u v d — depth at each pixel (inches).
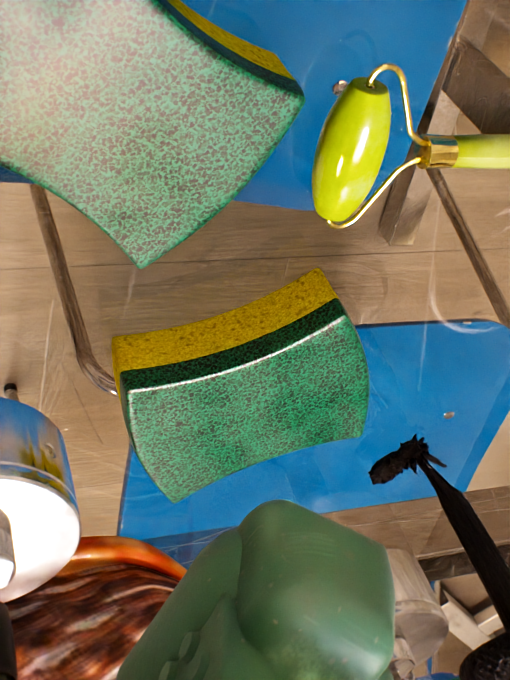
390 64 10.47
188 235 10.48
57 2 8.25
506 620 13.95
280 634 3.06
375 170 11.06
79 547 15.16
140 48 8.79
